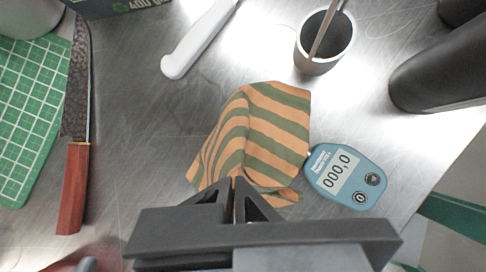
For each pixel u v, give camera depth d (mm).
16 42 351
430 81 201
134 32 324
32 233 338
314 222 71
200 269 79
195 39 285
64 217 306
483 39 156
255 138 264
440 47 193
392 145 261
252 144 265
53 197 336
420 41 261
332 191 253
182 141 306
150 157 313
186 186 302
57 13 333
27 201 342
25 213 342
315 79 278
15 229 343
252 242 67
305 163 261
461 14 241
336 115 272
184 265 75
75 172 309
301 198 209
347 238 67
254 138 264
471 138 250
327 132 273
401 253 771
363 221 70
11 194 343
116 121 324
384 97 264
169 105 311
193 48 286
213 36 295
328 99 275
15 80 349
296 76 282
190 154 303
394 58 264
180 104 308
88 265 72
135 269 76
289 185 279
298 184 277
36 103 343
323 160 256
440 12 257
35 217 339
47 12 324
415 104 235
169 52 314
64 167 335
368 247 69
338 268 63
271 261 65
